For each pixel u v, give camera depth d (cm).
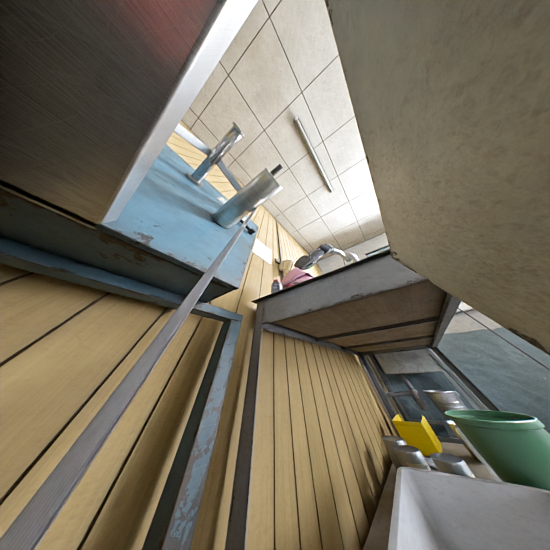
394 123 8.8
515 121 5.1
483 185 7.2
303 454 37.4
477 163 6.8
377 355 126.6
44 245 19.2
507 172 6.1
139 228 20.6
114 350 23.6
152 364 5.3
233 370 36.7
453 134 6.8
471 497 28.9
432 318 54.8
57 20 7.6
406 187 11.4
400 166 10.6
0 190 13.8
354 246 333.9
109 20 7.7
